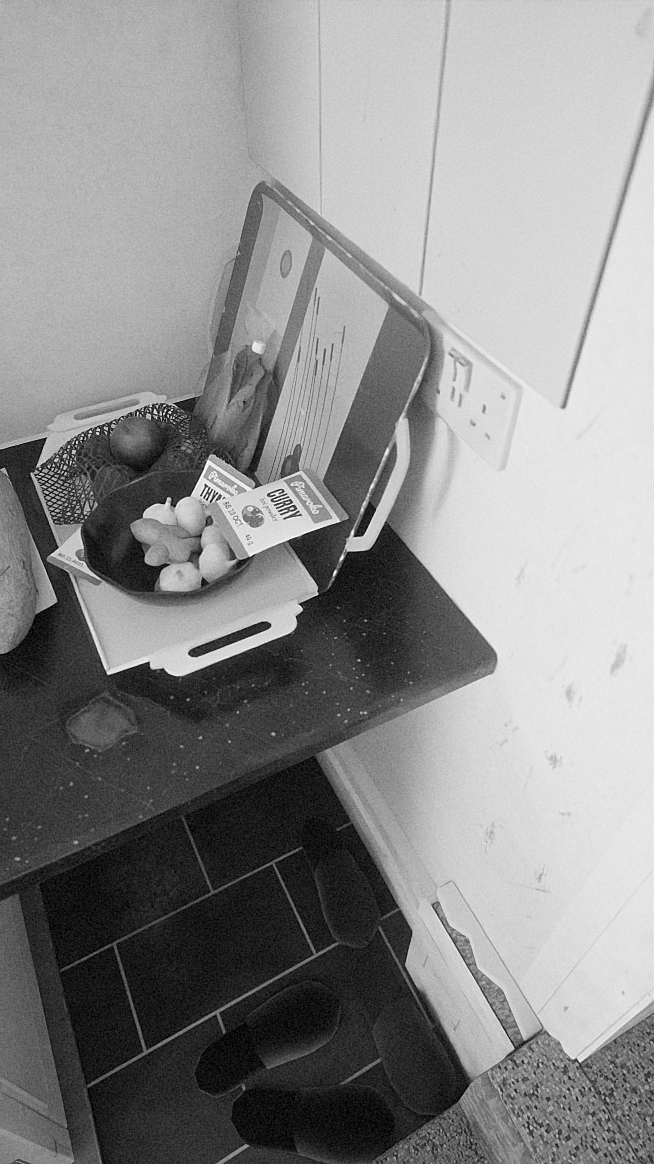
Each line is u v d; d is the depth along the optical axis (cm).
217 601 82.9
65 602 84.1
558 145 48.1
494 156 53.5
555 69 46.4
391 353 72.8
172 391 109.8
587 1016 88.6
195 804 69.9
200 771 69.9
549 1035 99.6
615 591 58.8
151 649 78.3
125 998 139.2
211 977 141.5
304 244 84.5
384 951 144.5
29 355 96.7
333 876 146.4
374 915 144.9
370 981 139.1
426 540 85.4
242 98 88.5
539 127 49.0
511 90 50.1
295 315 87.2
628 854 70.3
